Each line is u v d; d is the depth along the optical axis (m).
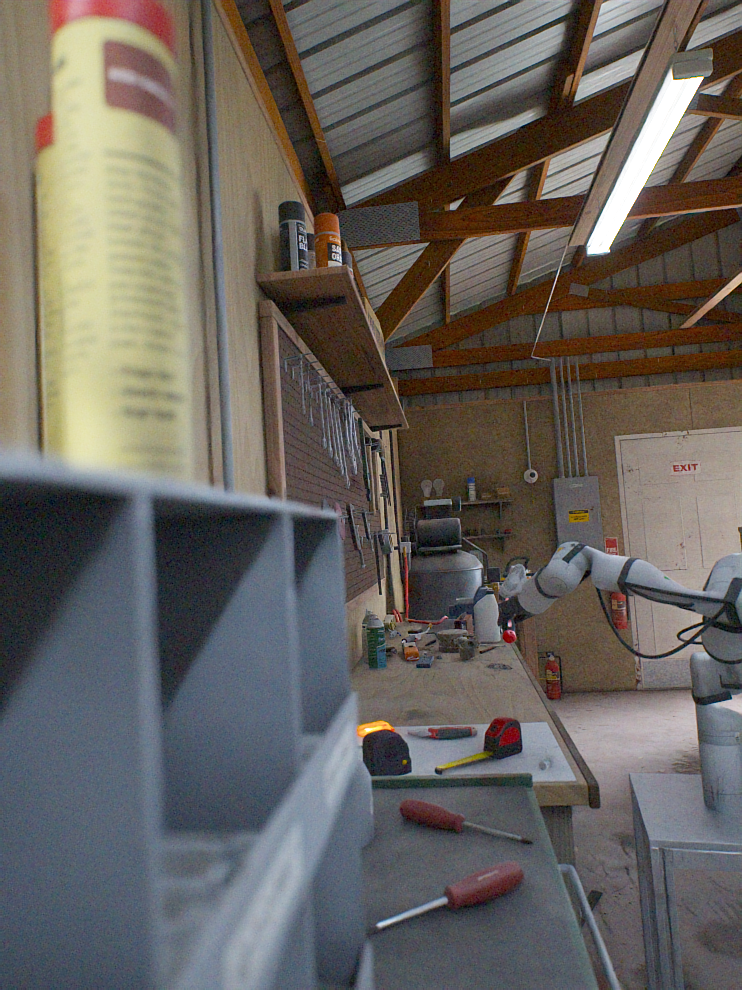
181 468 0.295
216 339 1.205
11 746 0.157
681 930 2.224
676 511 5.484
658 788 1.582
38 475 0.120
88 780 0.154
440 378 5.951
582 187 4.514
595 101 3.308
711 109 3.238
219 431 1.186
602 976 1.965
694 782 1.605
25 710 0.157
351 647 2.487
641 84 2.215
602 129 3.295
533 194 4.185
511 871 0.782
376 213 3.401
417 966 0.665
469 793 1.098
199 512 0.267
